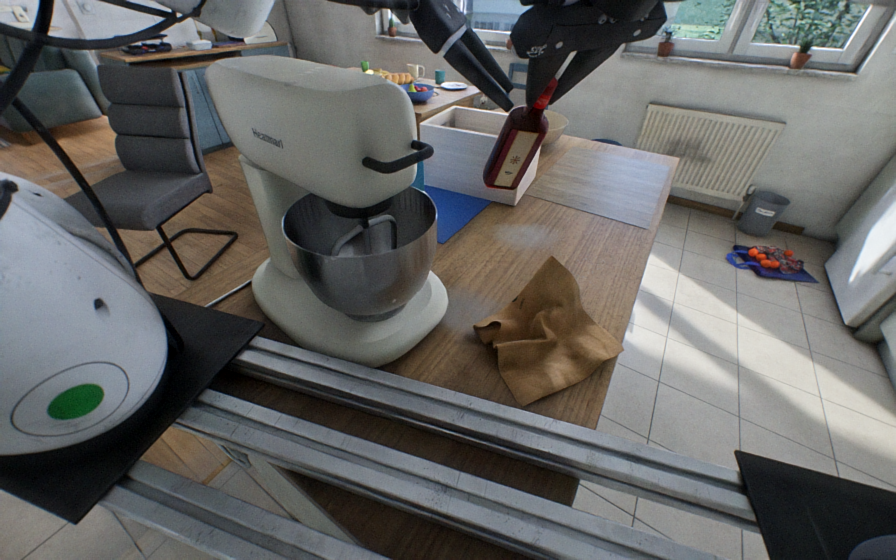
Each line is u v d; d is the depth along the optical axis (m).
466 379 0.487
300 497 0.638
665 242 2.405
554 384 0.473
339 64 3.973
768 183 2.469
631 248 0.746
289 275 0.593
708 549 1.076
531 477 0.391
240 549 0.303
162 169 1.929
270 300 0.553
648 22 0.302
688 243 2.402
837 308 1.929
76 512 0.317
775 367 1.612
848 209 2.316
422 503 0.334
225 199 2.742
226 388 0.468
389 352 0.485
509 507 0.337
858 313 1.722
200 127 3.270
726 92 2.342
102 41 0.277
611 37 0.305
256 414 0.398
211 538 0.309
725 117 2.334
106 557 1.029
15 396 0.182
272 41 3.674
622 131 2.792
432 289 0.578
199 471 1.215
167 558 1.030
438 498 0.337
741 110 2.348
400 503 0.354
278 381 0.463
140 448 0.361
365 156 0.347
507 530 0.318
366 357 0.477
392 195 0.408
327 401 0.456
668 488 0.350
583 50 0.335
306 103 0.331
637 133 2.743
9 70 4.069
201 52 3.072
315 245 0.533
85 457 0.353
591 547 0.310
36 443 0.202
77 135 3.784
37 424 0.195
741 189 2.494
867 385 1.547
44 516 1.104
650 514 1.145
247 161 0.503
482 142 0.818
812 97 2.143
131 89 1.778
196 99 3.166
